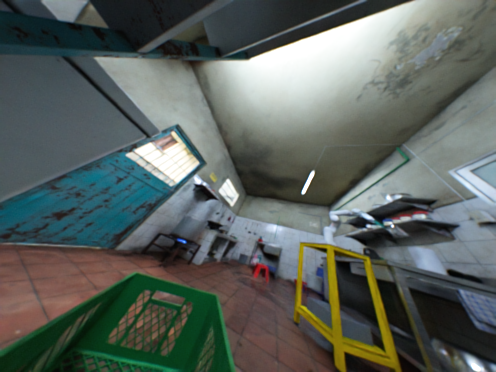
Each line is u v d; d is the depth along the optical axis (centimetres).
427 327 101.2
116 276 78.1
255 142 234.7
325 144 195.9
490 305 60.8
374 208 155.4
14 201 72.9
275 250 278.8
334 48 110.2
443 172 113.1
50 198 84.6
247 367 47.3
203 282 113.3
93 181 101.6
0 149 18.4
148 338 45.9
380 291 131.7
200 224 162.5
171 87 137.9
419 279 71.9
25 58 18.8
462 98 111.1
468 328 81.5
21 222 76.6
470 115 103.3
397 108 133.3
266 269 209.1
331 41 107.3
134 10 17.6
